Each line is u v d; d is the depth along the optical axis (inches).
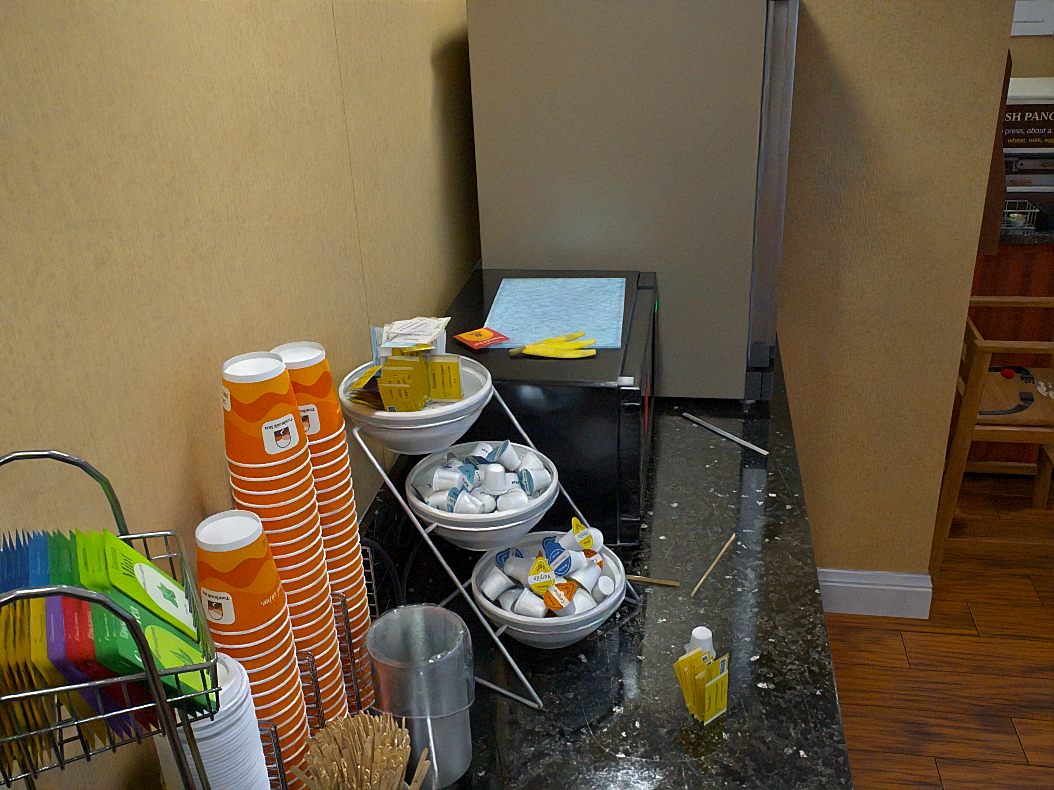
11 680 19.90
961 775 88.16
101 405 32.10
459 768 44.58
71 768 31.14
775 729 46.65
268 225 44.14
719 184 70.59
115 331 32.74
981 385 103.98
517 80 69.93
